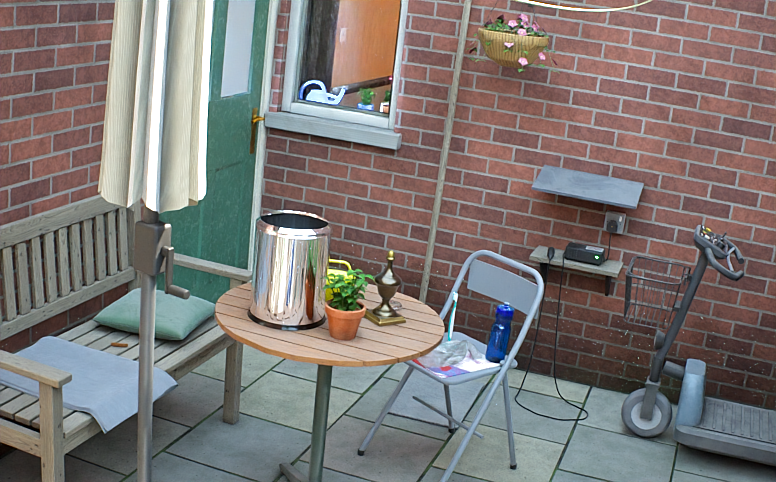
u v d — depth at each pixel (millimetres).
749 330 4271
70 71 3318
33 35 3086
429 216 4676
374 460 3675
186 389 4066
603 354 4531
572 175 4343
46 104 3229
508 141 4468
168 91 2144
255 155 4840
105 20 3448
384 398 4217
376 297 3280
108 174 2164
